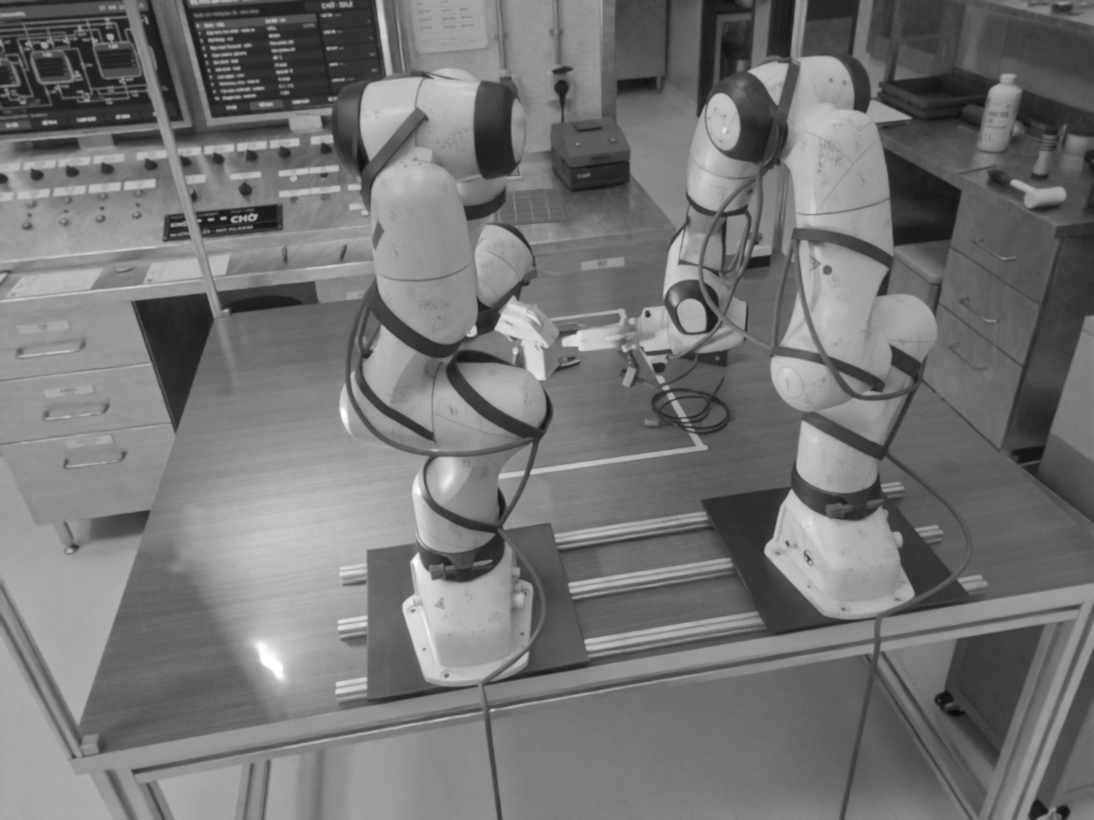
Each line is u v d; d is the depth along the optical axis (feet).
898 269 10.793
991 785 5.316
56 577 8.958
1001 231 8.618
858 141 3.373
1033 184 8.641
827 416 3.951
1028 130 10.138
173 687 3.948
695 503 4.849
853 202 3.422
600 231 8.214
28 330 7.806
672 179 18.574
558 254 8.264
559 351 6.406
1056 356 8.568
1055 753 5.864
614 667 3.943
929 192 10.941
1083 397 5.117
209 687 3.936
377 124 3.120
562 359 6.246
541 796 6.599
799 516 4.149
